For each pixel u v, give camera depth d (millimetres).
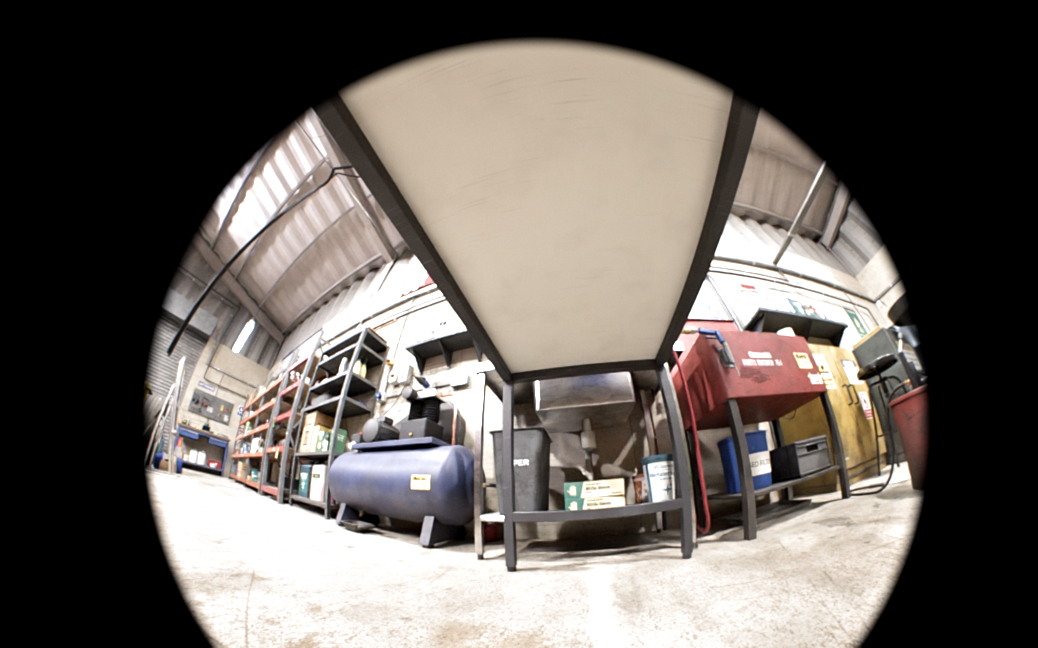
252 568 232
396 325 2246
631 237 358
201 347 1549
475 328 601
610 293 524
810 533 361
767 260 1564
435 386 1783
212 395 1979
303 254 2485
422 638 257
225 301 1877
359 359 1822
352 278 3406
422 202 262
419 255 352
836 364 716
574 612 387
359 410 1889
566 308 584
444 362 1871
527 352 784
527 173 237
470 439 1598
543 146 188
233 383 2575
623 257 412
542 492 1000
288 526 726
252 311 2752
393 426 1519
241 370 2781
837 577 136
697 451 693
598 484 887
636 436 1374
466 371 1786
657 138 145
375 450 1359
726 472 849
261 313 3055
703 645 182
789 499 852
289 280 2857
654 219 305
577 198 285
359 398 2027
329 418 1834
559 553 937
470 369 1783
